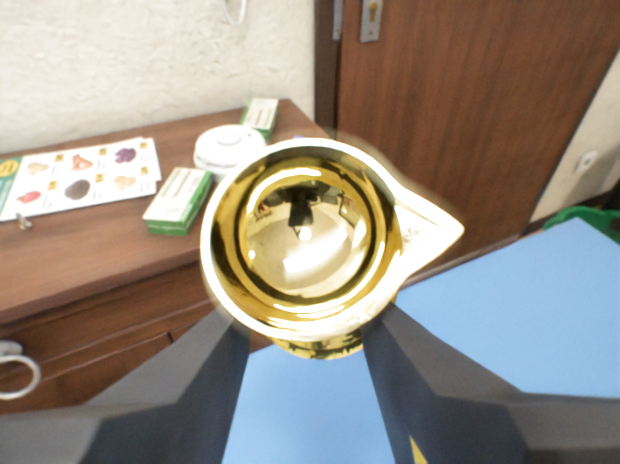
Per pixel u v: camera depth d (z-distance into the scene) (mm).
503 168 1239
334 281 116
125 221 478
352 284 112
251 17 637
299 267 119
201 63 646
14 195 505
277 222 121
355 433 390
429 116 941
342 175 115
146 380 75
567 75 1087
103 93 609
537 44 955
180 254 442
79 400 554
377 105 847
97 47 568
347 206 119
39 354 469
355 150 108
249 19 637
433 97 908
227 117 678
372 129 884
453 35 823
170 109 670
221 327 95
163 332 535
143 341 530
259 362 445
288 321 104
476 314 496
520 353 457
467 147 1086
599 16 994
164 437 65
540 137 1224
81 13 536
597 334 477
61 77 571
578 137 1367
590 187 1684
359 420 400
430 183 1113
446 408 66
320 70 739
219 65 661
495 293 521
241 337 107
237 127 579
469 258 1528
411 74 836
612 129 1443
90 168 552
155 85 635
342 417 402
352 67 760
